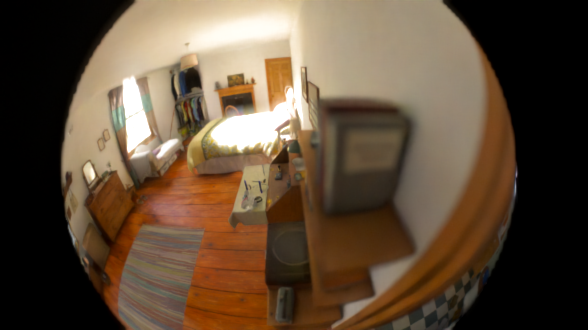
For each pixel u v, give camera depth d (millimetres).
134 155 2946
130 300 1001
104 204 1702
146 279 1420
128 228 2129
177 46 2069
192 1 723
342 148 291
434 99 204
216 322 1172
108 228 1679
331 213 378
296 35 2202
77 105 747
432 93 205
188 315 1173
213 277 1643
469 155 145
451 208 185
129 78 2507
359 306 545
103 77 1110
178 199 2819
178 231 2196
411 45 212
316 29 926
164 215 2474
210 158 3178
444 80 165
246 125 3406
